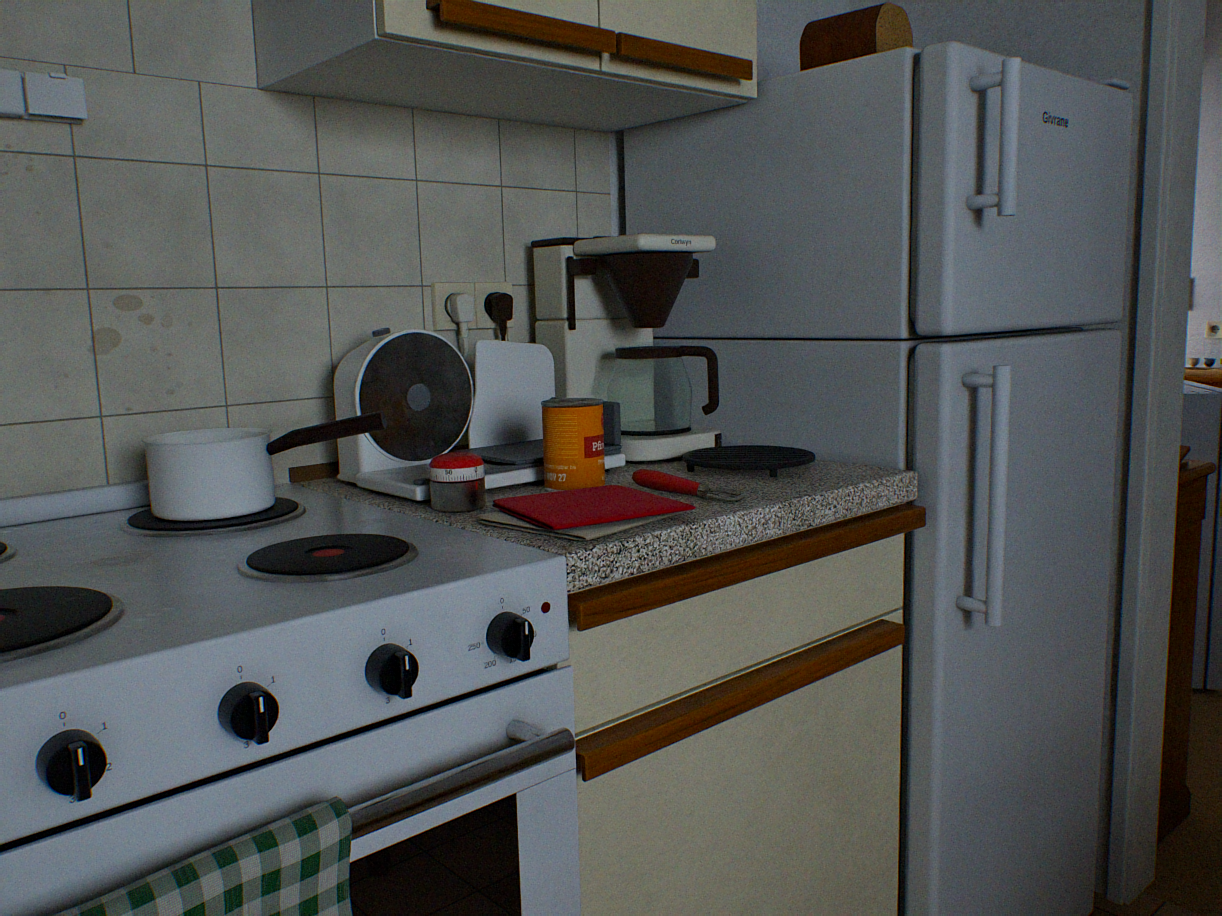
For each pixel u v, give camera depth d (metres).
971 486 1.352
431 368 1.333
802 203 1.416
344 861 0.712
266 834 0.687
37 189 1.130
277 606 0.782
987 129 1.292
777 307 1.472
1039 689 1.553
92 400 1.189
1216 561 2.788
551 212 1.614
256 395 1.320
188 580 0.866
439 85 1.291
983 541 1.388
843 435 1.412
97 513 1.176
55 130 1.136
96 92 1.160
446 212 1.485
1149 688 1.840
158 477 1.072
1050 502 1.517
